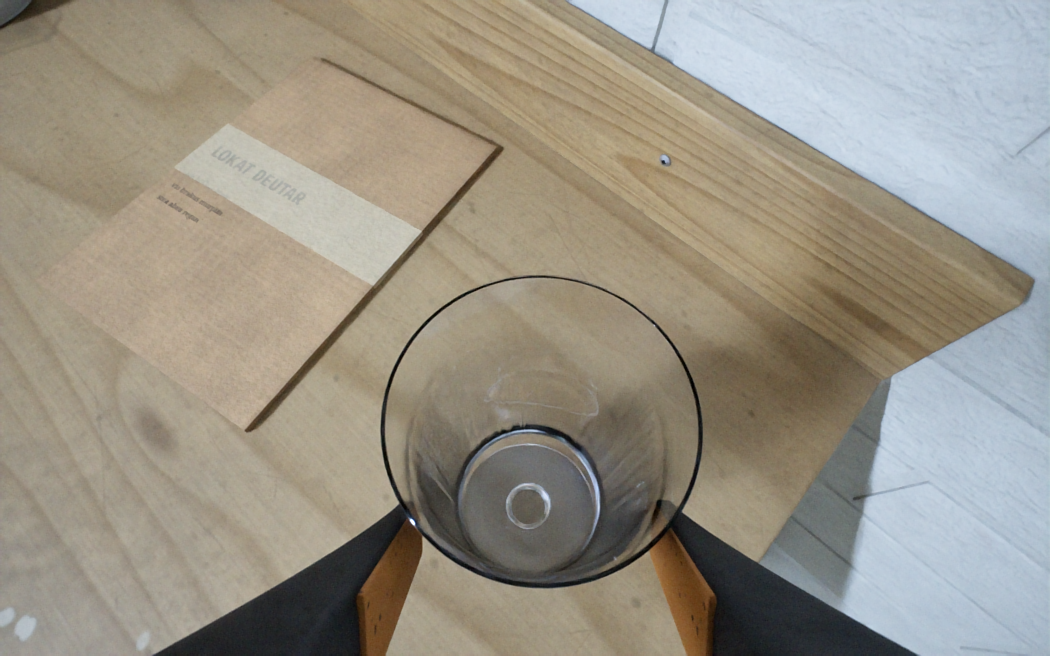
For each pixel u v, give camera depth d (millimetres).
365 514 256
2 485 257
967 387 281
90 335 293
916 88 204
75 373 283
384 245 318
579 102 310
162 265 308
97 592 238
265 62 391
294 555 247
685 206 307
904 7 190
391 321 301
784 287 296
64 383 280
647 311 309
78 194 334
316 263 311
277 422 274
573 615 239
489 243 326
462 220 334
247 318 295
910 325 255
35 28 400
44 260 313
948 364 284
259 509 255
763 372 294
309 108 366
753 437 278
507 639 235
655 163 301
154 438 269
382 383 285
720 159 267
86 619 234
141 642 230
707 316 308
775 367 295
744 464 271
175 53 393
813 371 295
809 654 64
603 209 340
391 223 325
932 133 215
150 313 294
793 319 309
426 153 351
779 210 263
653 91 267
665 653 234
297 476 263
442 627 236
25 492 256
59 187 336
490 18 315
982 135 200
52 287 300
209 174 338
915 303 245
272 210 327
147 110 367
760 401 286
